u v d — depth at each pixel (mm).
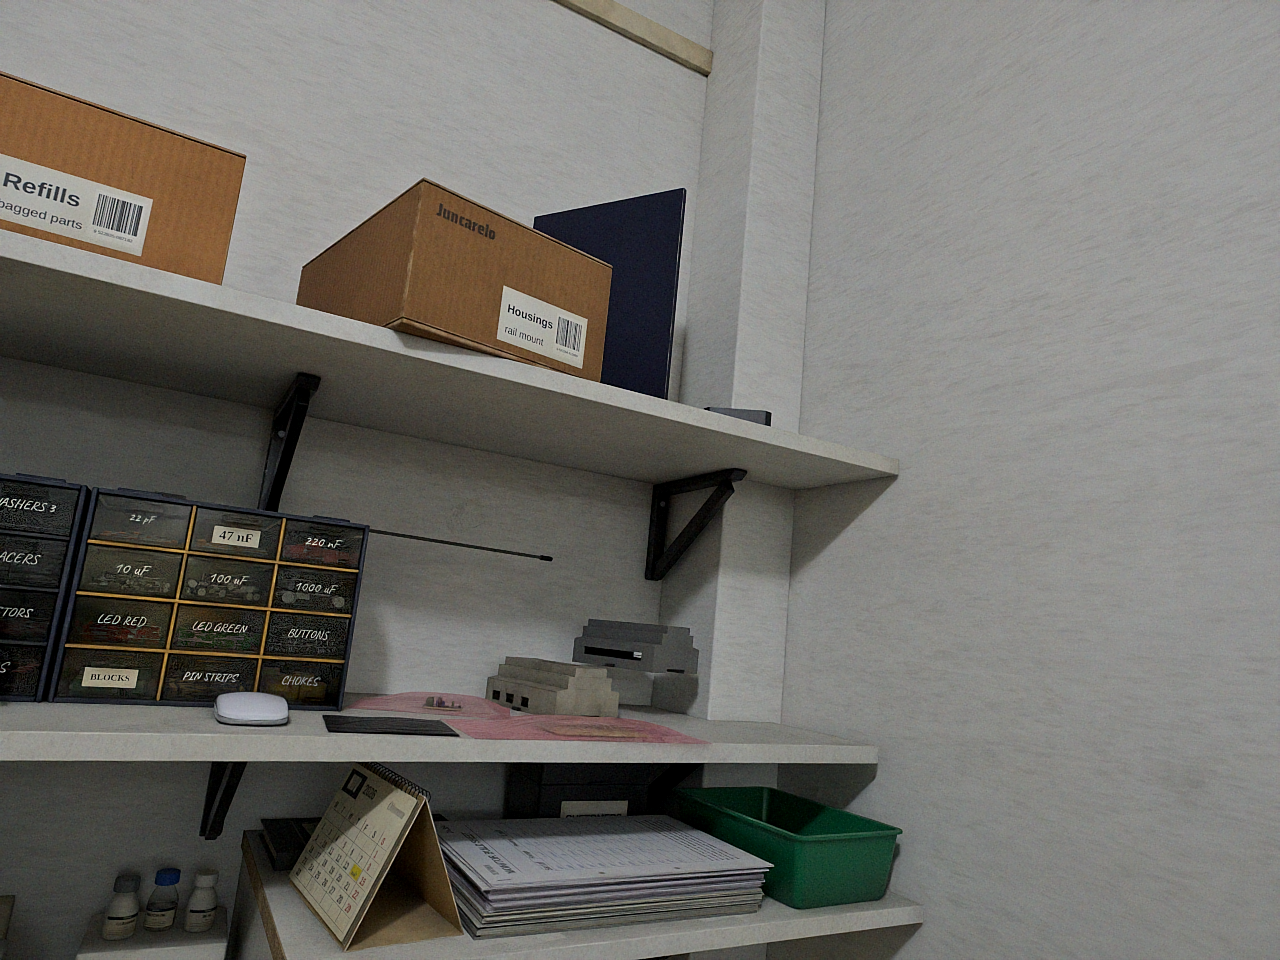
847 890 862
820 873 841
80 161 634
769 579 1155
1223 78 764
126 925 773
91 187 635
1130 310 804
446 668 1063
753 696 1120
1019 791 820
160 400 931
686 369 1281
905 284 1075
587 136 1256
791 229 1246
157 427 927
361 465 1035
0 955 687
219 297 654
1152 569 745
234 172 691
